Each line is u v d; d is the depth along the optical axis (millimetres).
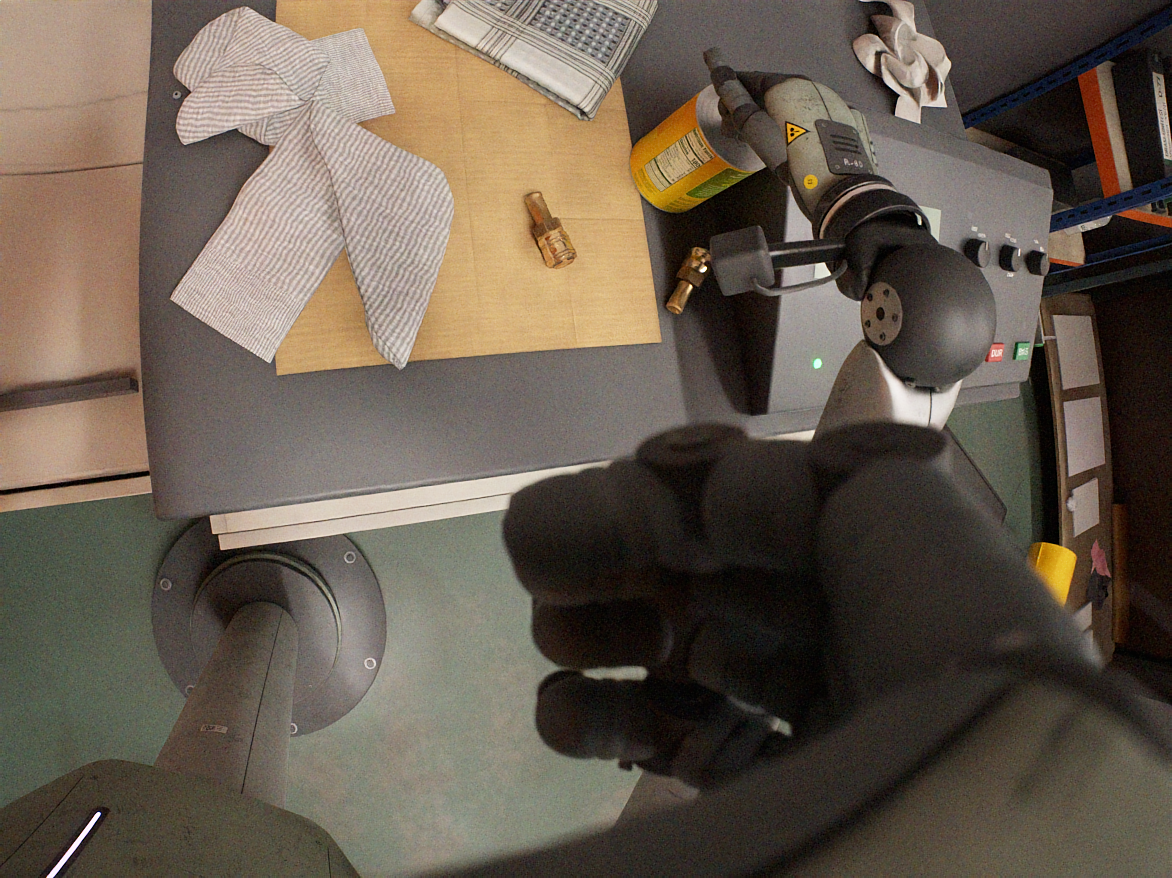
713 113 445
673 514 66
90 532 1193
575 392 507
